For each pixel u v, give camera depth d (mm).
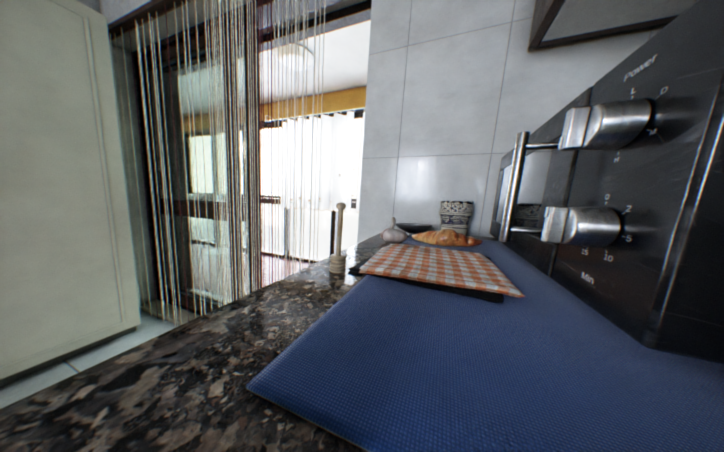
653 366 116
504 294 201
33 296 805
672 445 77
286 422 81
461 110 554
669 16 383
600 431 81
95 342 1015
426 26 560
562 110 230
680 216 102
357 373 103
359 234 710
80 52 838
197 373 102
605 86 166
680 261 102
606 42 440
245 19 912
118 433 75
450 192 588
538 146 223
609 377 107
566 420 85
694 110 101
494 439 76
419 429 78
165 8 874
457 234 404
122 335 1101
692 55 105
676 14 379
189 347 118
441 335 136
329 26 927
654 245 112
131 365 105
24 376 846
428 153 597
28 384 814
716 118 93
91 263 930
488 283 208
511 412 87
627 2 360
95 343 1015
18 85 729
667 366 116
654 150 119
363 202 690
